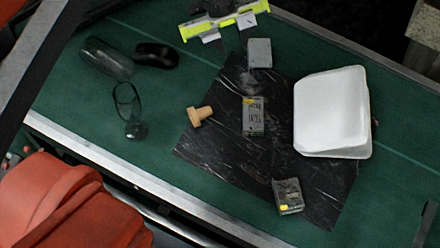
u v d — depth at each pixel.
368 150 1.311
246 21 1.099
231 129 1.363
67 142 1.346
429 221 1.149
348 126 1.226
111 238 0.798
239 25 1.100
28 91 0.350
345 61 1.445
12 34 1.418
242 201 1.295
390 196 1.305
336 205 1.294
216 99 1.393
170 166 1.324
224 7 1.002
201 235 1.895
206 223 1.299
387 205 1.296
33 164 0.926
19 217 0.859
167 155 1.335
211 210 1.292
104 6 1.461
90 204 0.847
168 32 1.467
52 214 0.792
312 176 1.321
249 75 1.421
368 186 1.314
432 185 1.317
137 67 1.425
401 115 1.389
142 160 1.328
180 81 1.412
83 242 0.764
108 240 0.791
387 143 1.358
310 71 1.431
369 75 1.431
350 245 1.257
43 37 0.349
